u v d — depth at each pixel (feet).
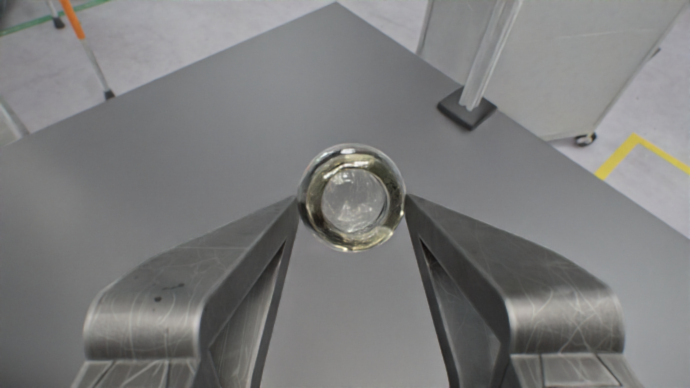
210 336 0.249
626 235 1.623
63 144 1.642
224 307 0.269
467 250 0.303
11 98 5.027
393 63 2.104
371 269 1.449
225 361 0.342
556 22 3.569
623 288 1.490
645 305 1.459
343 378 1.240
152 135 1.706
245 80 1.940
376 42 2.192
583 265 1.530
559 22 3.578
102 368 0.231
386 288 1.414
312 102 1.895
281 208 0.419
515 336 0.231
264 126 1.787
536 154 1.830
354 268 1.446
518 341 0.232
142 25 6.037
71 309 1.285
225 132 1.749
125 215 1.487
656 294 1.488
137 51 5.705
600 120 4.978
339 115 1.862
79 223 1.454
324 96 1.924
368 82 2.006
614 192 1.744
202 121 1.773
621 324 0.232
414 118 1.892
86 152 1.629
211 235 0.339
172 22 6.136
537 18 3.476
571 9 3.499
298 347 1.280
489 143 1.843
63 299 1.301
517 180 1.735
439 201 1.640
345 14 2.314
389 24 6.573
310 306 1.356
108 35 5.846
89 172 1.578
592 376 0.224
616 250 1.580
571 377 0.224
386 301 1.388
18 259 1.361
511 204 1.662
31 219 1.446
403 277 1.442
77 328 1.255
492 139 1.859
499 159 1.794
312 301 1.366
